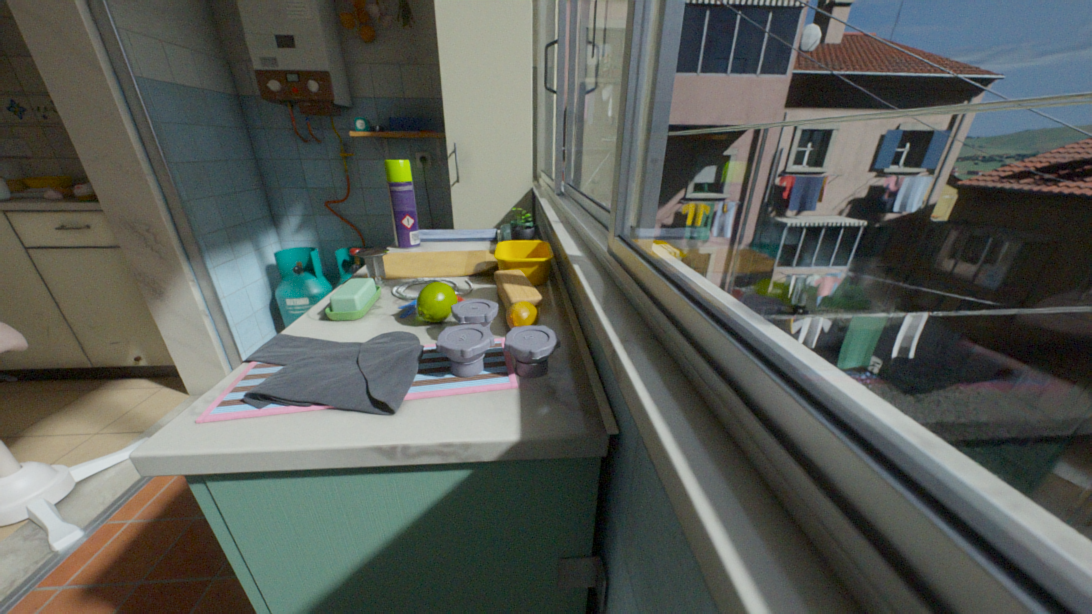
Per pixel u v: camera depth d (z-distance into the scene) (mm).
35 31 1220
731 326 265
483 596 477
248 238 1955
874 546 153
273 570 431
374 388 414
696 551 189
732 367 251
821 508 170
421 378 446
